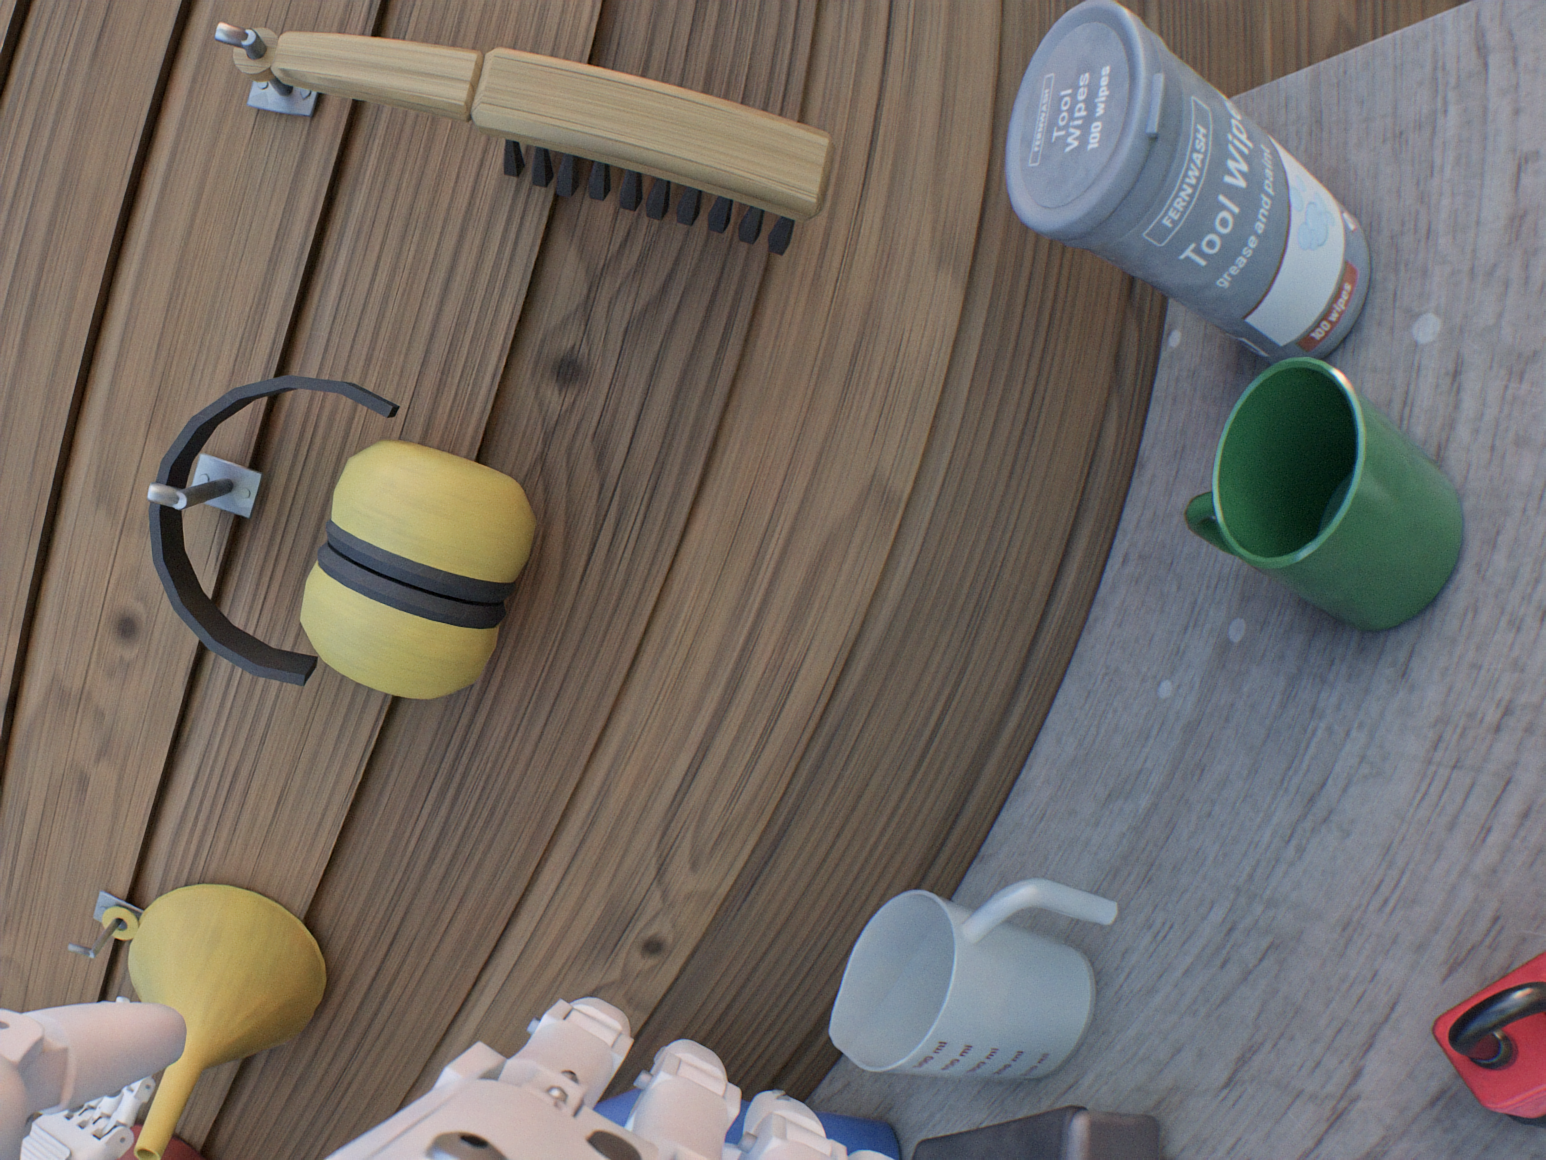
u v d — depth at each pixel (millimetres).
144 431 486
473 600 363
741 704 400
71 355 491
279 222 441
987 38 293
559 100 312
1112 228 193
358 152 429
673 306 385
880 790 377
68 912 560
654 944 430
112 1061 95
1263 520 159
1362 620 111
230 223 451
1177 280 189
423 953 479
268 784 494
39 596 536
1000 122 306
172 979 462
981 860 346
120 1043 97
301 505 463
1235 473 166
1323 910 102
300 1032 519
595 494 412
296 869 495
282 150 435
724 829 409
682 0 355
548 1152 50
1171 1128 126
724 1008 422
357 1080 509
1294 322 151
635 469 403
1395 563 92
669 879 424
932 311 336
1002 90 301
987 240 322
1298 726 142
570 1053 91
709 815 412
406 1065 494
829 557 374
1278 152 133
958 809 365
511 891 454
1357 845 96
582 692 427
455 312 420
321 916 504
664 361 390
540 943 456
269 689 485
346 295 438
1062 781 299
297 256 441
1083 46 188
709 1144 72
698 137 289
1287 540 153
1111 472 307
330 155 426
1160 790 220
